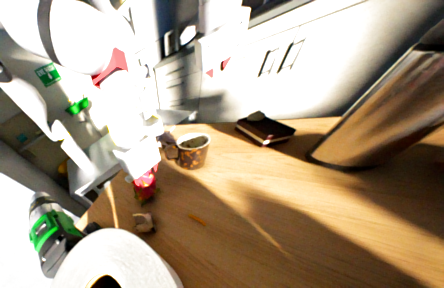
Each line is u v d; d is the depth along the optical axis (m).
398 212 0.168
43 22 0.151
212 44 0.289
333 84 0.738
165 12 1.202
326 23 0.629
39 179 0.700
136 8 0.987
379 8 0.543
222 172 0.315
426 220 0.156
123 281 0.079
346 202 0.194
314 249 0.177
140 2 0.962
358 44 0.620
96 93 1.712
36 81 1.206
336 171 0.224
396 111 0.154
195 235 0.249
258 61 0.842
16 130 1.196
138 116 0.219
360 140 0.186
